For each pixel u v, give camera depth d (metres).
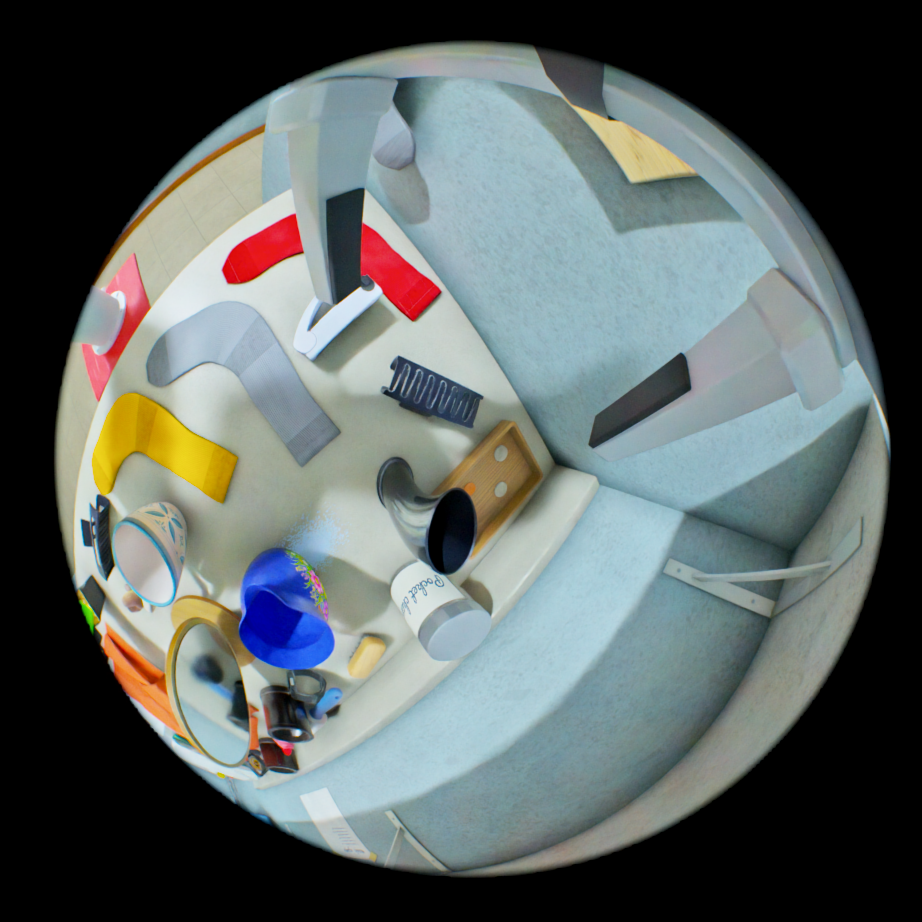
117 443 0.090
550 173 0.109
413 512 0.227
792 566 0.125
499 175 0.131
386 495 0.290
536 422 0.435
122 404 0.090
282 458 0.240
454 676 0.331
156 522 0.107
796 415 0.094
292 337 0.218
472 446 0.376
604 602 0.304
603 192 0.102
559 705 0.229
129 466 0.110
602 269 0.162
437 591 0.296
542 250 0.182
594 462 0.401
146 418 0.121
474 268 0.250
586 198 0.114
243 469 0.215
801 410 0.087
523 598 0.378
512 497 0.437
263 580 0.171
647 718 0.153
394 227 0.237
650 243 0.114
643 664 0.212
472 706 0.279
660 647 0.214
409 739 0.260
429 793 0.161
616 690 0.206
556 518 0.410
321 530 0.279
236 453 0.207
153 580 0.100
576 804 0.089
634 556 0.321
